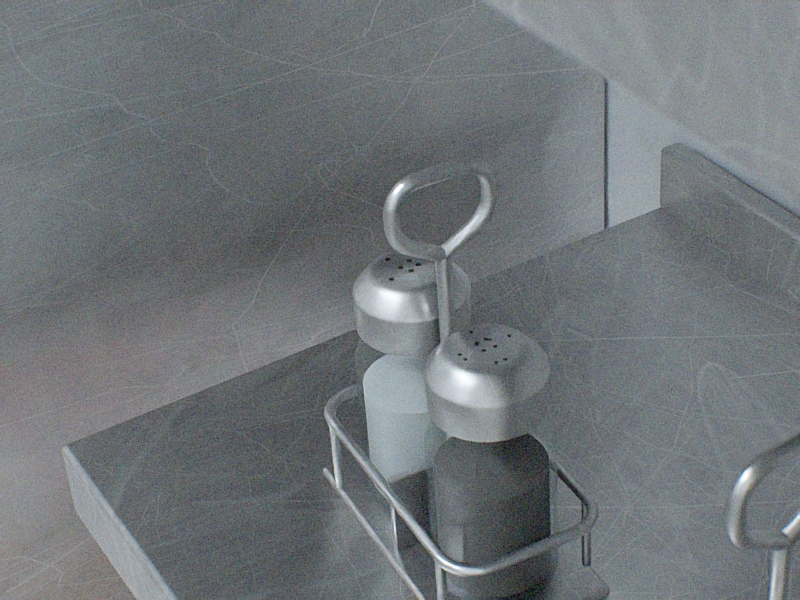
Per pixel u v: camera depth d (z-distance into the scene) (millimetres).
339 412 687
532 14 265
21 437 741
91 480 664
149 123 701
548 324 726
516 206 826
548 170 826
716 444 657
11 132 671
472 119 787
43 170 686
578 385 691
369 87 749
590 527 575
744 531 428
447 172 541
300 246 770
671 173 776
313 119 741
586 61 257
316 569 617
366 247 790
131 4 671
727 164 761
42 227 698
